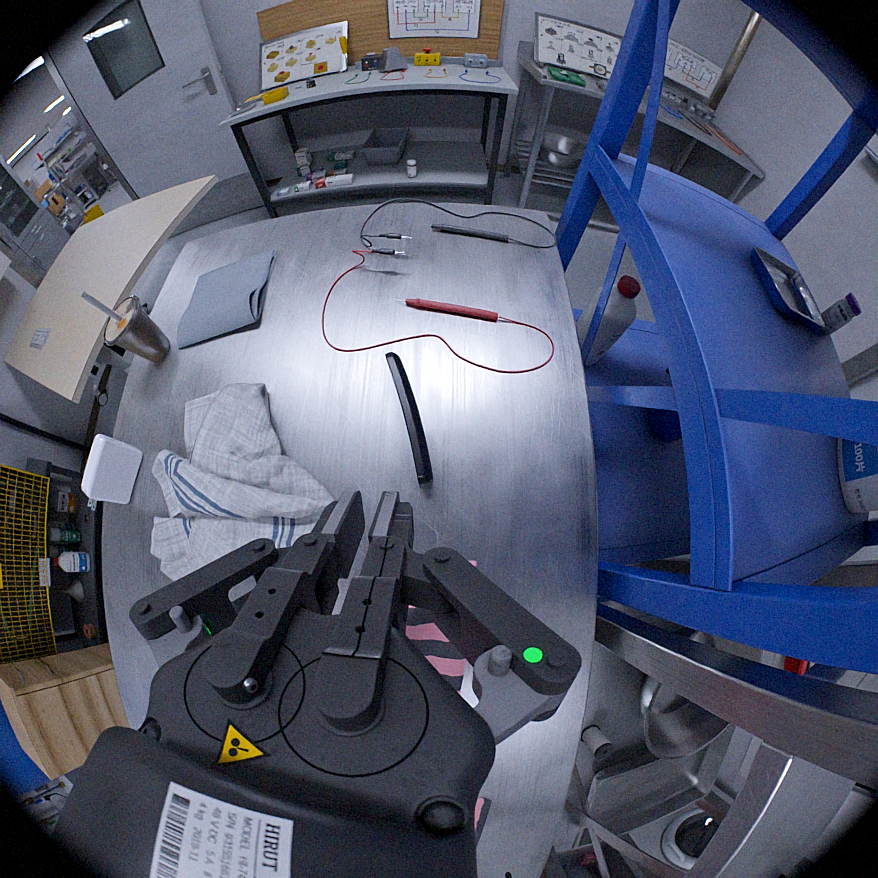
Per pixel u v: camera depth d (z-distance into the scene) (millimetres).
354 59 791
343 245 401
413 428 284
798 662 558
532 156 1022
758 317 222
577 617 292
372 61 721
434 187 1243
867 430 58
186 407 327
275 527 301
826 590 78
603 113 224
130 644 249
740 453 183
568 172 1215
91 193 1800
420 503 318
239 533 288
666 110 687
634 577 265
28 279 472
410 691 55
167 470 286
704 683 137
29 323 475
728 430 187
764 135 512
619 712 339
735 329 213
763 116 438
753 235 271
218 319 347
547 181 1174
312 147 1368
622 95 184
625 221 257
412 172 1192
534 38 617
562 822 272
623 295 446
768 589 120
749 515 171
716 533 167
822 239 499
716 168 953
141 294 1352
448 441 334
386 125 1288
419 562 103
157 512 302
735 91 483
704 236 248
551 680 55
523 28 627
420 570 99
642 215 225
